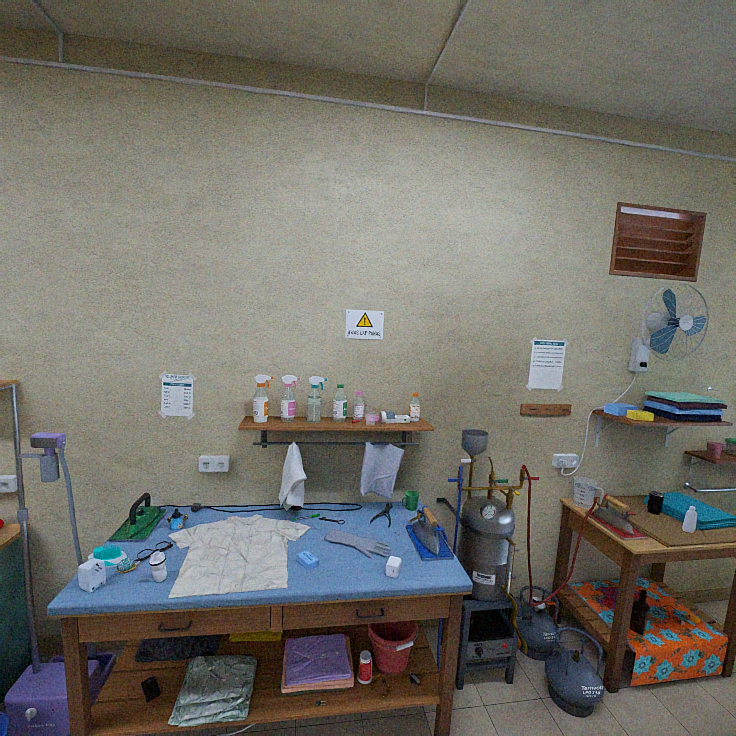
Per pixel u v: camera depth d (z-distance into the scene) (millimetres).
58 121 1634
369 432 2035
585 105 1940
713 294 2241
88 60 1620
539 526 2273
